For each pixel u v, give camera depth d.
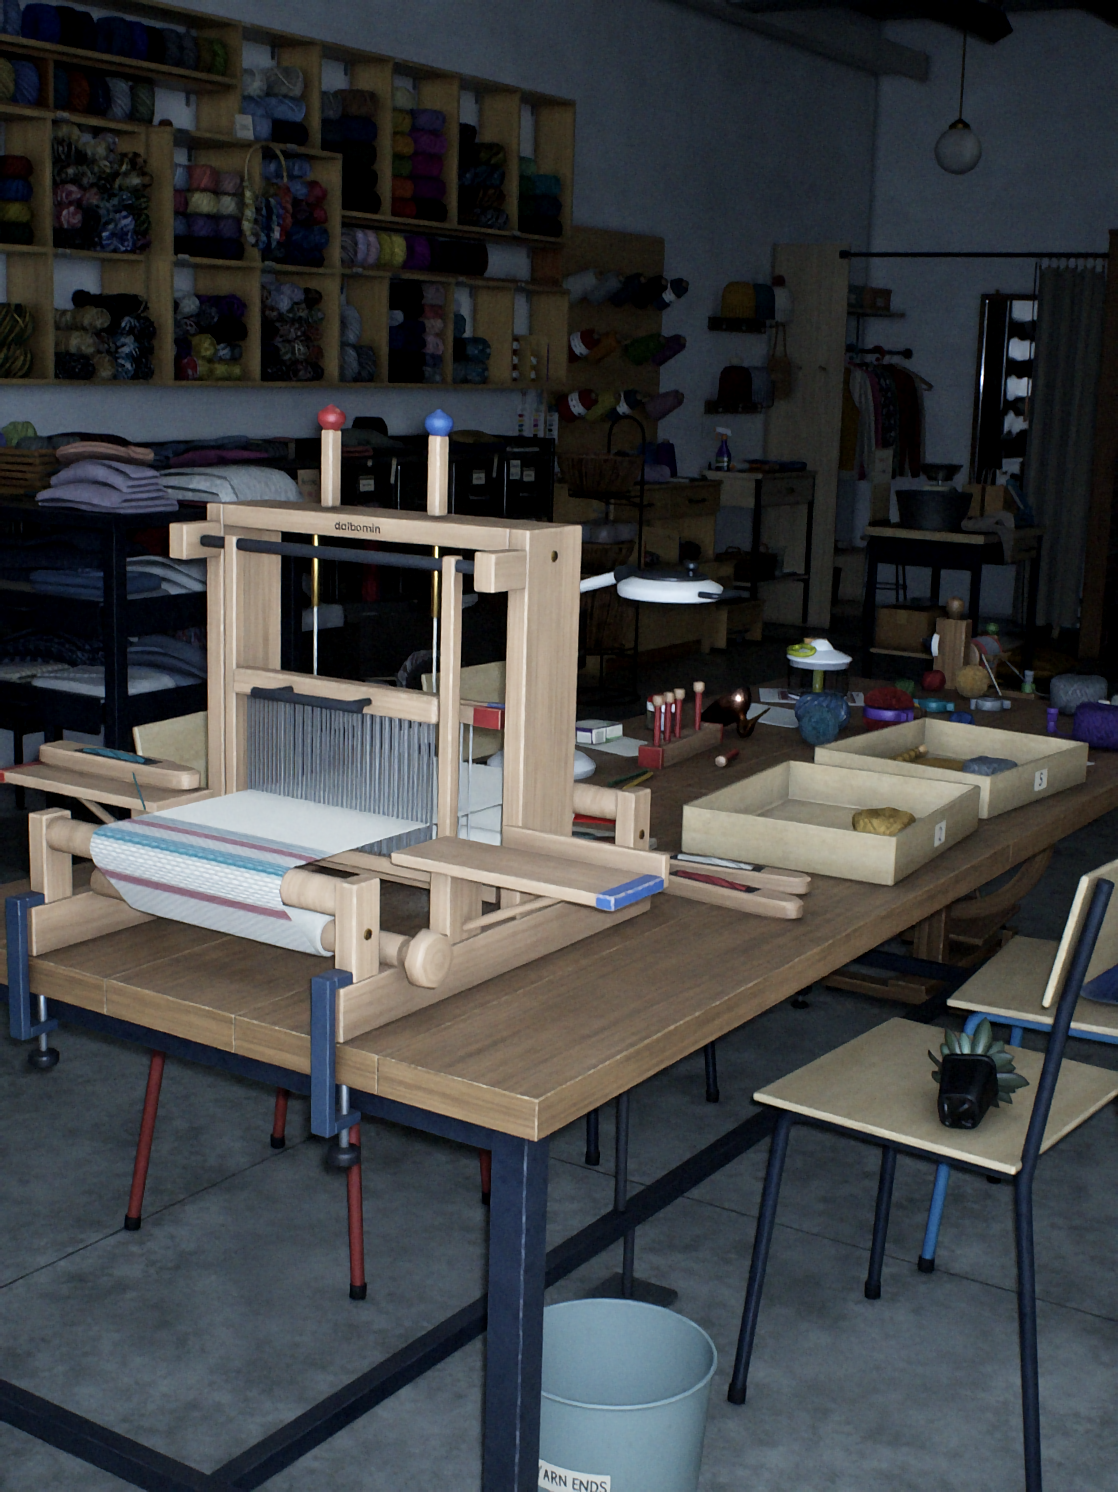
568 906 2.117
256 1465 2.116
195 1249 2.971
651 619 8.844
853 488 11.481
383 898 2.295
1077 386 9.343
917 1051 2.657
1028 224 10.682
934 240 10.997
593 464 7.684
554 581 2.006
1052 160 10.553
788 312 10.017
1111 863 2.243
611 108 8.717
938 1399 2.597
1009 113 10.645
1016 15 10.538
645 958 2.094
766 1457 2.446
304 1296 2.834
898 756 3.081
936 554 7.988
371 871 2.154
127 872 1.961
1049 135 10.540
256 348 6.528
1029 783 2.902
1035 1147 2.280
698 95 9.355
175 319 6.238
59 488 4.596
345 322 7.133
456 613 1.977
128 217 5.998
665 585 2.763
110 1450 2.134
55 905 2.043
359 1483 2.360
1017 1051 2.668
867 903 2.338
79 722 4.594
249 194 6.336
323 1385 2.587
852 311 10.563
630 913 2.238
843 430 10.275
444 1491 2.349
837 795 2.824
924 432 10.915
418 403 7.805
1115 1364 2.701
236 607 2.140
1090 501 9.470
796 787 2.855
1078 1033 2.817
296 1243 3.004
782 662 9.168
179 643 5.074
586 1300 2.271
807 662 3.745
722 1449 2.462
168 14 6.196
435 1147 3.393
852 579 10.993
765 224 10.111
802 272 10.151
